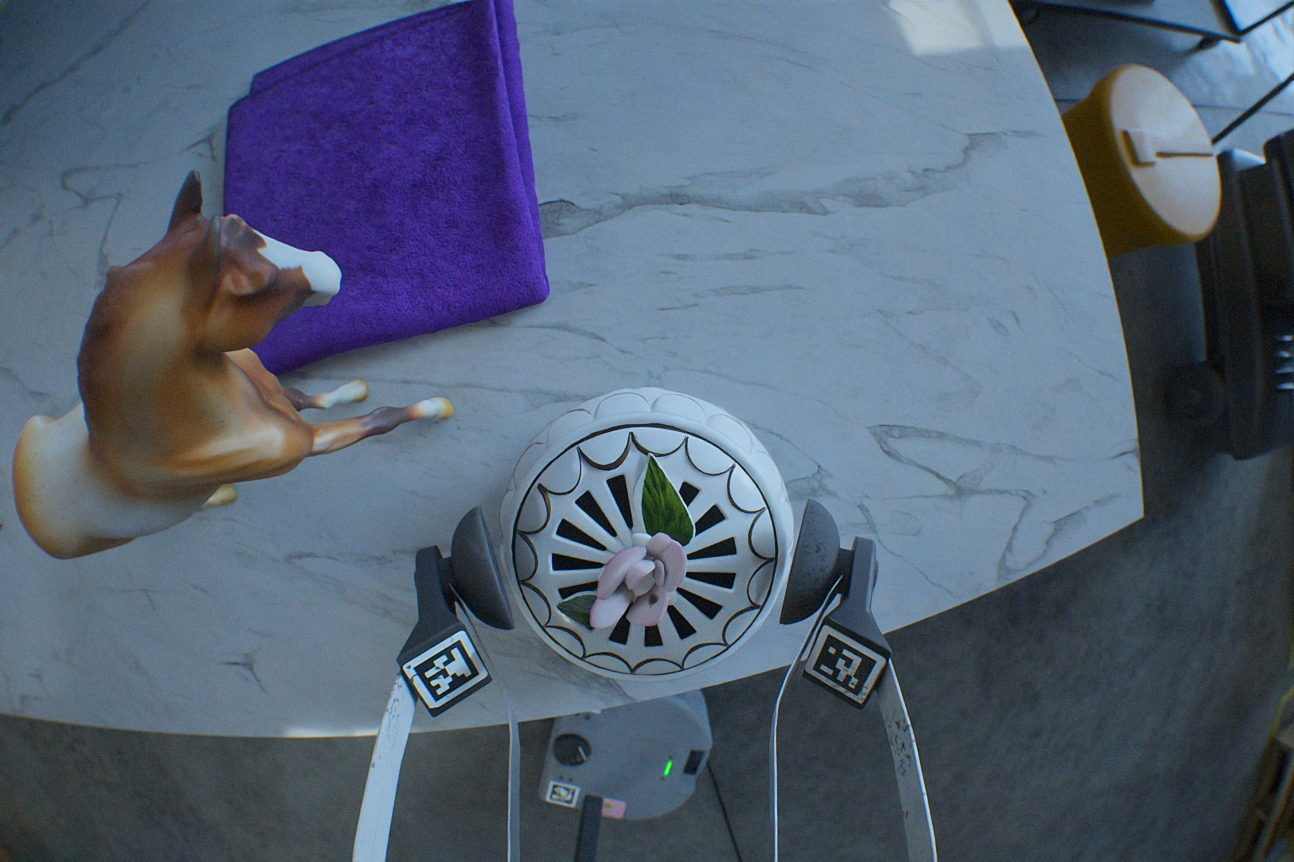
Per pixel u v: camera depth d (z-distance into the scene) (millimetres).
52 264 197
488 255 199
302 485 209
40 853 948
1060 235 216
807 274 213
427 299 198
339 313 195
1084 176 670
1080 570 1008
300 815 974
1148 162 567
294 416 129
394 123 195
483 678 117
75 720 208
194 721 211
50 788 942
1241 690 1065
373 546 211
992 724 1017
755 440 182
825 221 212
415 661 103
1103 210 672
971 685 1009
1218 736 1070
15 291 195
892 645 997
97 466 86
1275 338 738
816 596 129
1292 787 1003
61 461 86
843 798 1010
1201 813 1090
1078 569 1008
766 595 164
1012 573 221
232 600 210
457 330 209
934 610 220
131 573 207
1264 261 703
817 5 208
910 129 212
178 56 195
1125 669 1029
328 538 210
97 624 207
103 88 193
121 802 955
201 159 200
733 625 159
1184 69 974
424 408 184
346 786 974
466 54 194
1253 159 719
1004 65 212
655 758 826
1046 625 1011
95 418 71
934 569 219
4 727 925
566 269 210
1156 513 1013
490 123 194
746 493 159
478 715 216
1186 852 1100
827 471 216
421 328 200
